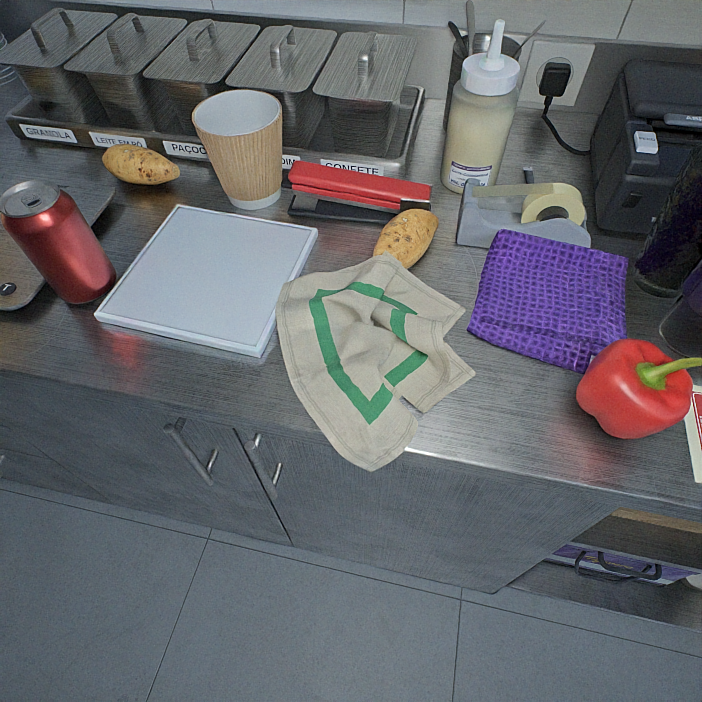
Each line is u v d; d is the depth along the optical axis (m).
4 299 0.511
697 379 0.459
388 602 1.154
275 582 1.184
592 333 0.478
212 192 0.639
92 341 0.499
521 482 0.423
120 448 0.753
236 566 1.207
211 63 0.624
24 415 0.723
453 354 0.479
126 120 0.685
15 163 0.686
